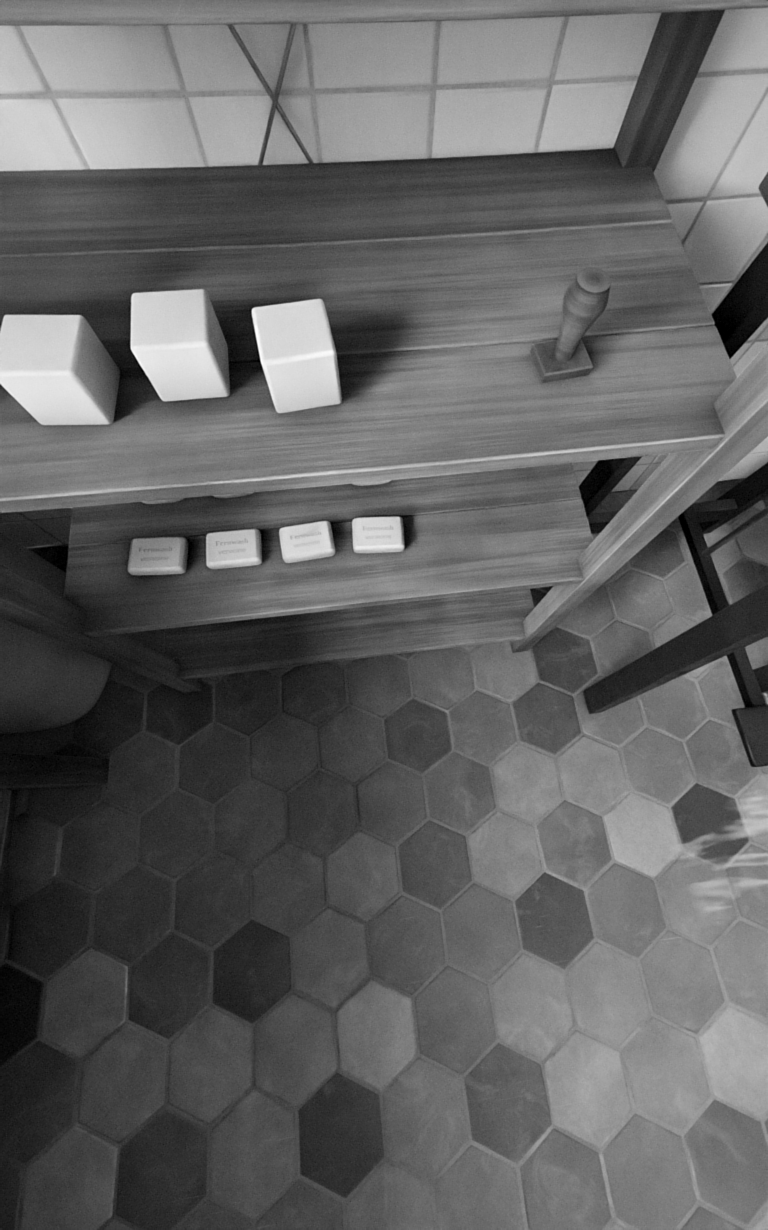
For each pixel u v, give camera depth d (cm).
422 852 112.9
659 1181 96.5
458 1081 100.1
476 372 49.4
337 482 46.6
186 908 108.1
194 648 112.3
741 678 102.2
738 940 109.6
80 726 119.5
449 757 119.8
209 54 50.9
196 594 78.7
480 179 58.5
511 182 58.5
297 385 44.0
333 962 105.7
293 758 118.5
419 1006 103.7
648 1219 94.8
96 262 52.2
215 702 122.3
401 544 80.2
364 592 79.7
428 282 53.0
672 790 119.1
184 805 114.6
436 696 124.4
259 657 112.0
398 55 52.6
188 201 55.6
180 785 115.9
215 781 116.4
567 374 48.7
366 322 51.0
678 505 59.6
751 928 110.5
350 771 118.0
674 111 55.4
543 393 48.8
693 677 128.3
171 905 108.2
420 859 112.4
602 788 118.7
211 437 45.8
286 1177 94.9
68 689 108.3
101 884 109.1
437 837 114.0
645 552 139.6
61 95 52.6
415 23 50.6
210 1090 98.5
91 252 52.7
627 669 102.5
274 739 119.8
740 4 20.0
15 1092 97.7
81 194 55.3
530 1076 100.8
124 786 115.5
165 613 77.5
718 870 113.9
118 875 109.8
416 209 56.5
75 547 81.0
